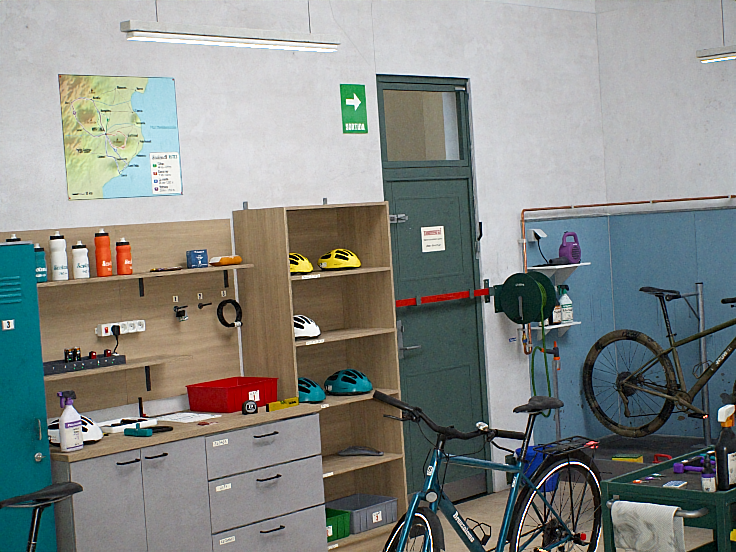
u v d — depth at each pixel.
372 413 7.725
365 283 7.686
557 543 6.056
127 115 6.766
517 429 9.003
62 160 6.489
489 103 8.851
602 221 9.754
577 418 9.488
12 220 6.287
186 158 7.032
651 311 9.614
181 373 6.963
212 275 7.123
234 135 7.271
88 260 6.566
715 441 9.286
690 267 9.376
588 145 9.655
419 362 8.364
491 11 8.884
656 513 4.247
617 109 9.687
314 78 7.709
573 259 9.102
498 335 8.875
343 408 7.812
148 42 6.870
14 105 6.306
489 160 8.841
